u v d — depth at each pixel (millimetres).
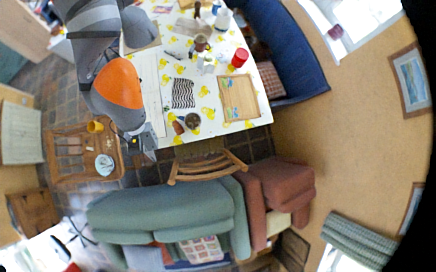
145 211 694
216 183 990
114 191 1172
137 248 719
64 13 146
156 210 698
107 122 728
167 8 839
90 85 286
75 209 1290
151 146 454
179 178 607
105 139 714
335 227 453
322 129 756
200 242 817
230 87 756
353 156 480
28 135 1120
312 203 853
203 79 762
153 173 1414
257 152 1470
